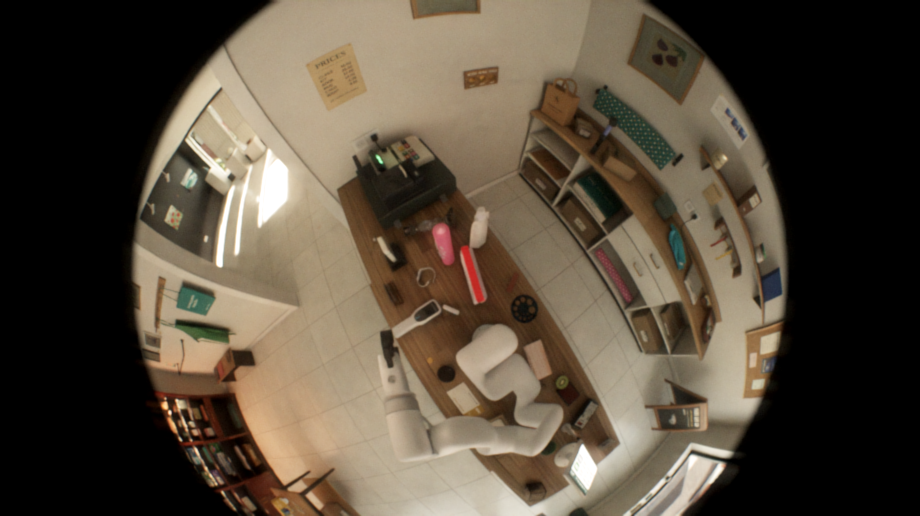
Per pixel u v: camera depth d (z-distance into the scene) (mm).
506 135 1460
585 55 719
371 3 207
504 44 646
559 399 705
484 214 686
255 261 2007
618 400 1390
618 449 1187
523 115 1308
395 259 849
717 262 629
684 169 665
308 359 1638
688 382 1052
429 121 1018
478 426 342
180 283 391
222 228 2353
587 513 817
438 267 891
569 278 1779
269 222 2179
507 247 1886
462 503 1151
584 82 952
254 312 1307
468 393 738
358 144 890
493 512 1079
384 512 1062
